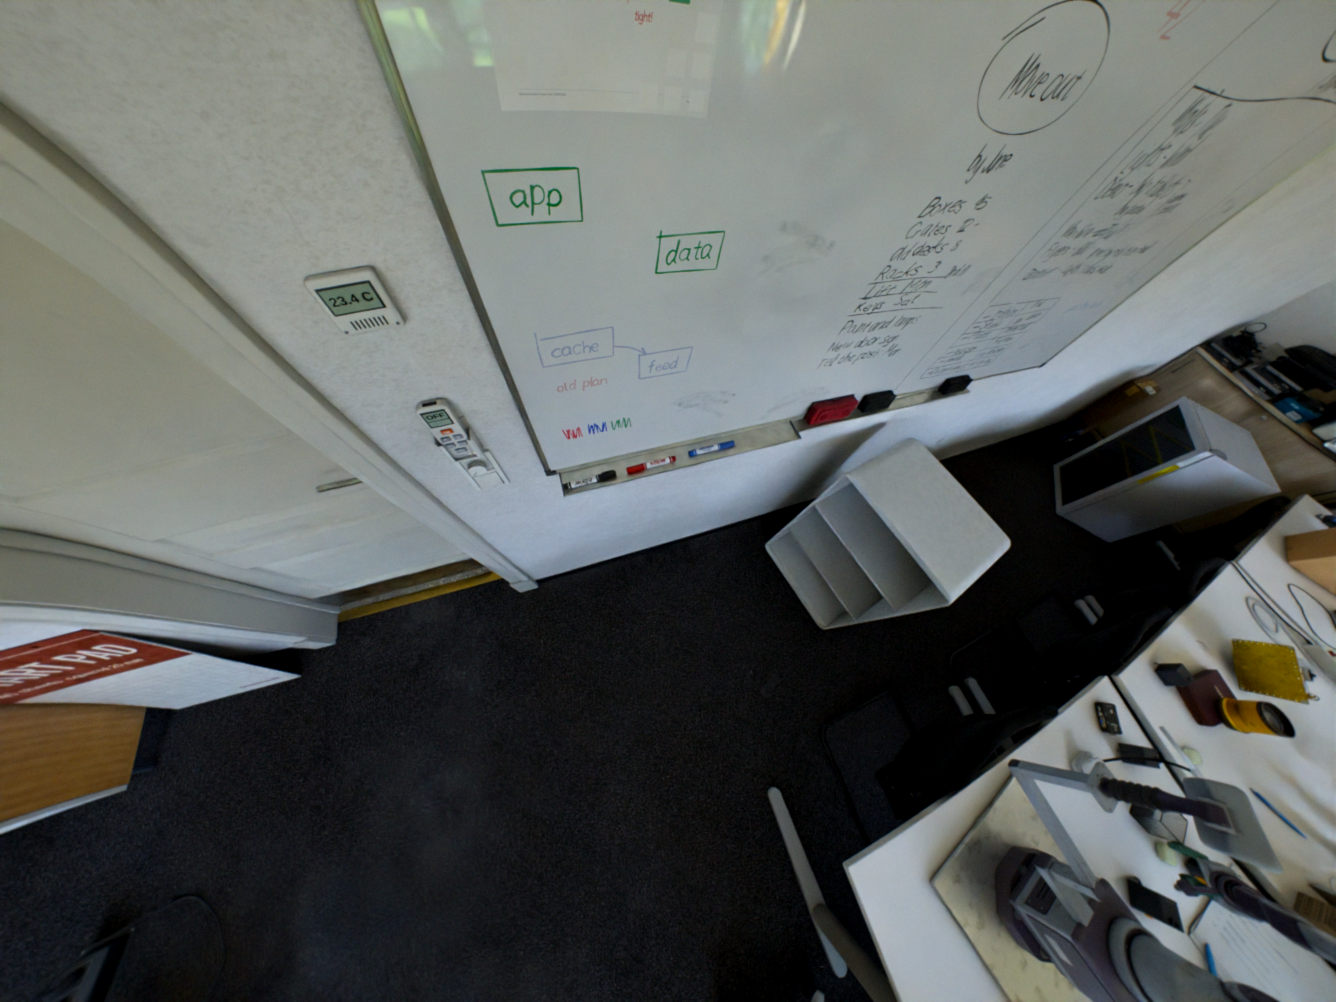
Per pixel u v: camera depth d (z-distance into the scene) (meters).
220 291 0.334
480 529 1.040
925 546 1.058
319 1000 0.963
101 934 0.972
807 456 1.395
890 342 0.830
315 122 0.260
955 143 0.434
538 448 0.751
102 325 0.410
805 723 1.550
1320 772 0.940
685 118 0.338
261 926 1.025
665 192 0.398
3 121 0.198
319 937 1.035
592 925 1.154
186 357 0.494
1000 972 0.685
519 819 1.288
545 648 1.596
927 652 1.748
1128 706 1.255
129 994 0.926
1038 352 1.177
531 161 0.331
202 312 0.327
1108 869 0.803
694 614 1.735
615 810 1.336
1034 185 0.529
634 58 0.285
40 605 0.629
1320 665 1.119
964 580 1.018
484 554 1.174
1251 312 1.750
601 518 1.269
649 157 0.361
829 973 1.133
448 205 0.339
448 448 0.654
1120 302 1.026
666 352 0.632
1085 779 0.533
